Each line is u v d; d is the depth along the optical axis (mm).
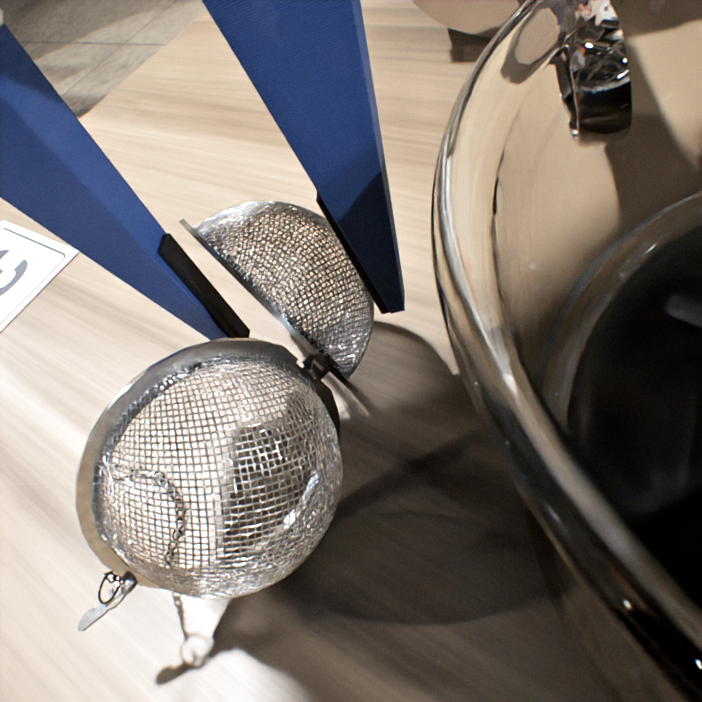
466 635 113
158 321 191
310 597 126
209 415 163
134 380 103
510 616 112
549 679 104
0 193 110
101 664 131
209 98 268
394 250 118
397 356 155
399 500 133
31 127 99
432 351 153
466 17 219
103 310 203
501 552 120
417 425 142
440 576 121
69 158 106
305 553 110
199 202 223
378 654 116
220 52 294
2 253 245
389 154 205
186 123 261
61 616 141
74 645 135
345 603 123
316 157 102
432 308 161
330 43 86
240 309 183
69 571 147
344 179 105
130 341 190
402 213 186
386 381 152
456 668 110
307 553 112
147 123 273
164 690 124
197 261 203
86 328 200
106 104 299
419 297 165
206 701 120
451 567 121
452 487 131
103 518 106
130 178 248
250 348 112
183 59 302
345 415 150
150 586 119
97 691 127
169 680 124
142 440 165
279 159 223
